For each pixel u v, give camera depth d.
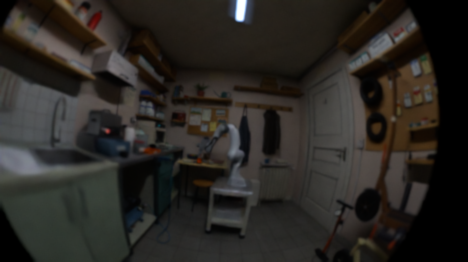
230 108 2.242
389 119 0.417
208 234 1.119
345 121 1.027
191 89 2.346
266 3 0.873
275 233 1.068
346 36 0.707
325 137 1.380
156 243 0.845
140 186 1.265
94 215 0.397
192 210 1.600
